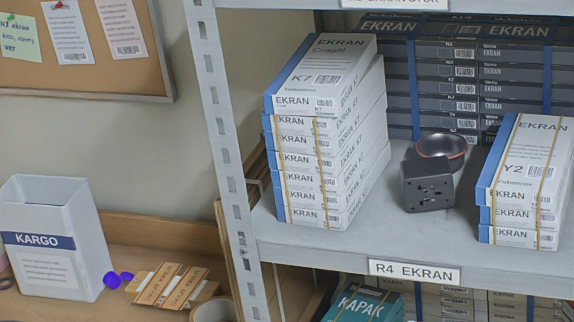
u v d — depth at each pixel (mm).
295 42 1460
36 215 1589
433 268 1068
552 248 1046
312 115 1072
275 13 1446
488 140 1262
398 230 1126
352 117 1126
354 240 1120
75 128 1737
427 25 1261
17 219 1609
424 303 1454
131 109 1660
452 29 1238
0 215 1617
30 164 1836
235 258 1176
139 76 1597
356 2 928
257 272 1174
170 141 1666
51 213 1575
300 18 1434
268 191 1244
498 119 1238
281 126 1098
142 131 1678
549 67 1168
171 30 1537
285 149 1115
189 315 1526
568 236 1068
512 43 1176
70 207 1574
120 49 1579
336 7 941
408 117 1289
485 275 1048
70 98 1702
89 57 1614
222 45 1515
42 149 1801
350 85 1099
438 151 1248
